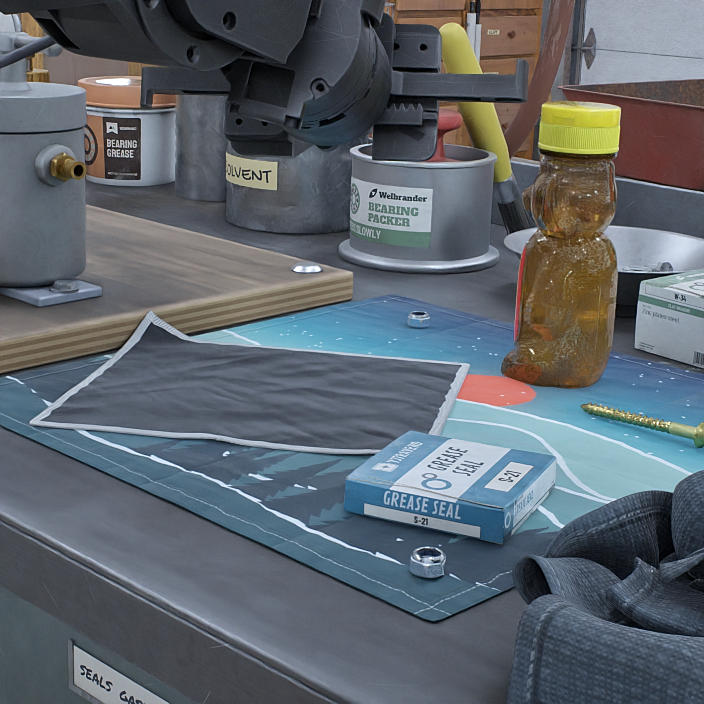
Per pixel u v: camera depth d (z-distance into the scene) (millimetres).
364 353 813
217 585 522
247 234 1132
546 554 469
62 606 559
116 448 651
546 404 734
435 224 1016
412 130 647
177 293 861
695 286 824
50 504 590
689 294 808
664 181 4261
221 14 468
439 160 1042
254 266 939
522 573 451
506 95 621
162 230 1042
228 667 489
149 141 1320
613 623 410
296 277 913
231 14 474
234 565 539
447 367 787
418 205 1012
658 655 394
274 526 571
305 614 502
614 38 6910
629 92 4601
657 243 1000
